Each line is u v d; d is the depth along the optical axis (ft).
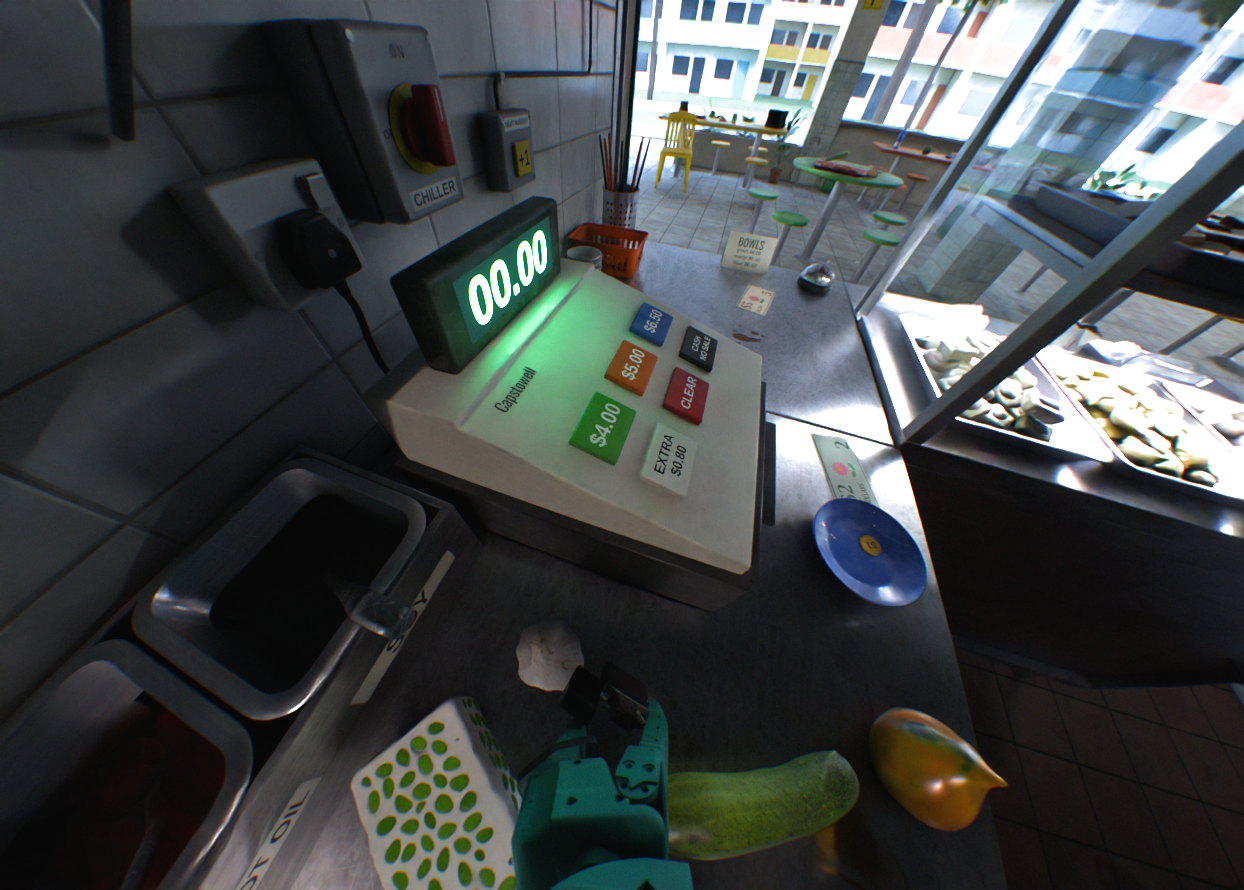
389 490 0.880
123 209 0.550
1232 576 1.473
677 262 2.731
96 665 0.593
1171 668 2.246
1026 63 1.270
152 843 0.500
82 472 0.590
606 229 2.559
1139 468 1.310
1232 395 1.929
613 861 0.377
